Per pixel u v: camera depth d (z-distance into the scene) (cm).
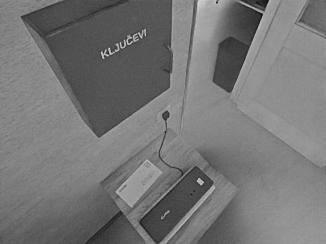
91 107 51.6
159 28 51.3
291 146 195.7
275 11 140.3
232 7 329.7
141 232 89.9
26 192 67.8
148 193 98.8
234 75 208.3
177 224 88.7
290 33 137.8
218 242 153.2
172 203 89.5
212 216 94.0
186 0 65.1
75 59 40.2
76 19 36.8
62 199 86.4
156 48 55.2
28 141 55.6
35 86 47.4
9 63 40.7
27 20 36.3
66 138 65.3
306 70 144.6
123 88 55.8
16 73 42.8
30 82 46.0
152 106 91.6
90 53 41.7
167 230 83.9
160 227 84.4
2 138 49.6
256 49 167.4
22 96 46.7
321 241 155.1
